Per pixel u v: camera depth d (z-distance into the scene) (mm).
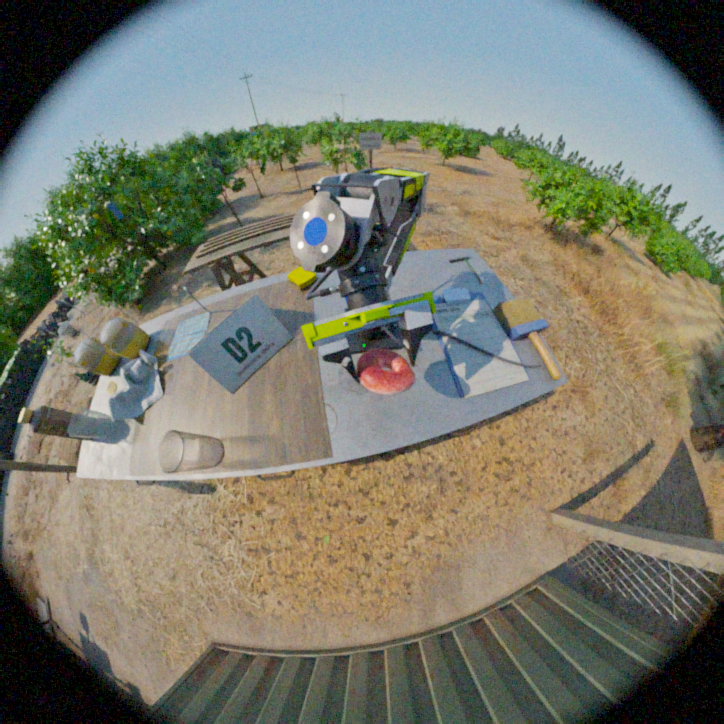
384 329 377
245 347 393
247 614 564
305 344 451
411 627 572
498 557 732
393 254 311
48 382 1194
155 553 641
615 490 734
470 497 918
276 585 680
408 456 1047
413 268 583
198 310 527
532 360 425
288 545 803
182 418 360
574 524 624
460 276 569
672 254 2215
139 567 556
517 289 1692
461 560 750
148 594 476
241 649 422
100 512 663
